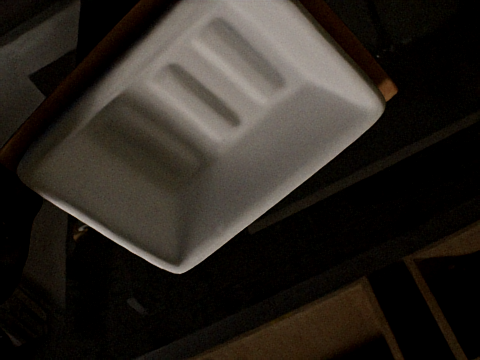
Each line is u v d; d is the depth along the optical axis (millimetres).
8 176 258
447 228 358
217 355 1821
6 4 984
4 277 228
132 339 390
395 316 2009
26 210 258
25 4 991
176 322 384
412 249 364
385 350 1983
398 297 1947
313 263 368
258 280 378
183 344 378
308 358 1922
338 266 360
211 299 384
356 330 1878
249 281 380
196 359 1815
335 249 367
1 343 203
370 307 1819
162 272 412
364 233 366
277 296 366
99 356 393
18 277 237
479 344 1686
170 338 377
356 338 1906
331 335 1868
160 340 379
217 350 1805
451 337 1503
